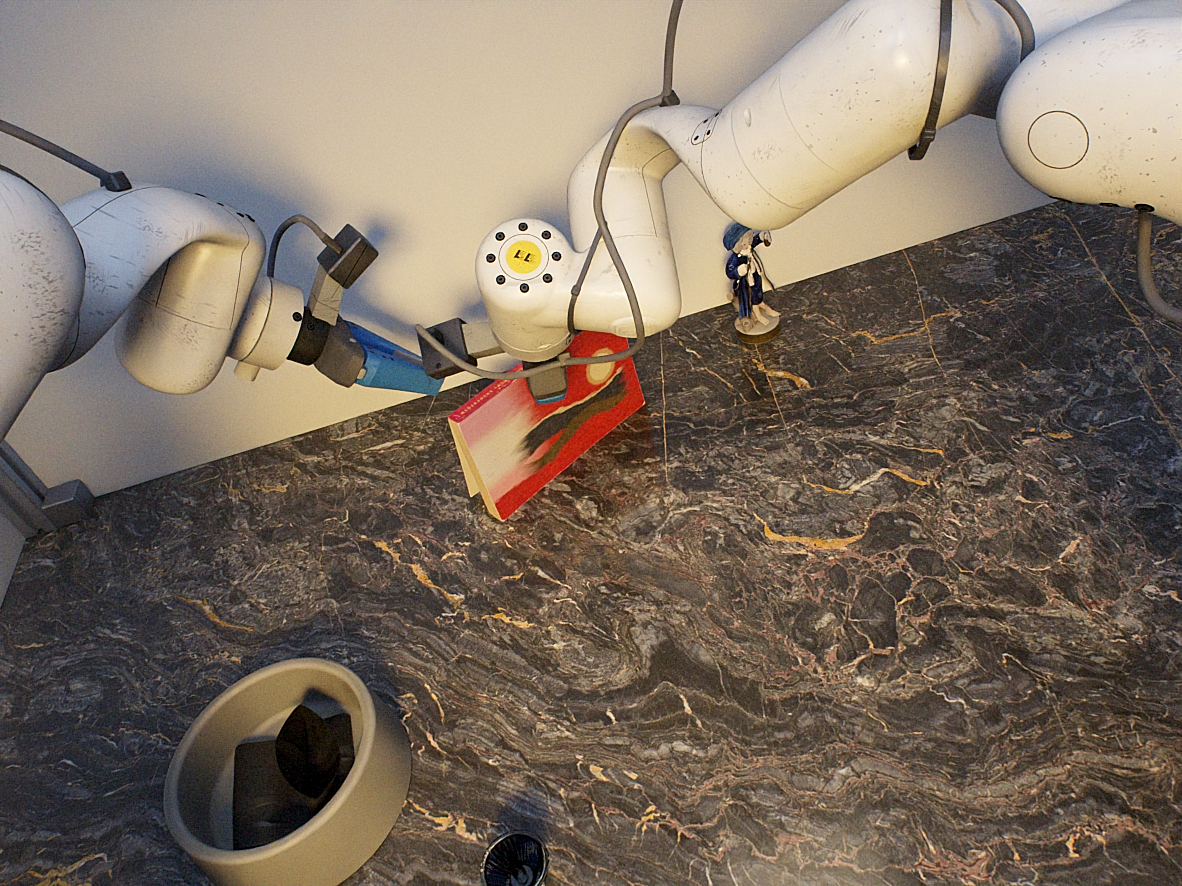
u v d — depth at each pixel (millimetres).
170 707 898
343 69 903
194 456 1155
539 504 986
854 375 1023
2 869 810
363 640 906
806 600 828
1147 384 922
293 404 1136
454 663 862
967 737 709
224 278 662
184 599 1000
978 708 723
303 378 1115
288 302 778
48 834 825
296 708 777
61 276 427
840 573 841
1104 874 623
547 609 884
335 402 1146
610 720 785
